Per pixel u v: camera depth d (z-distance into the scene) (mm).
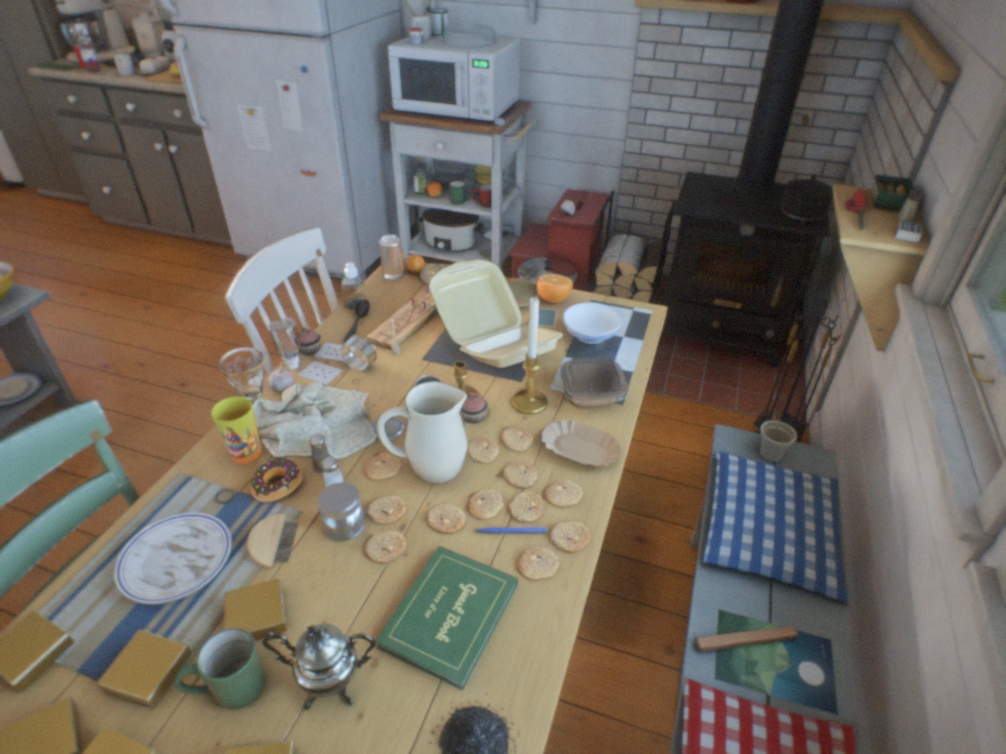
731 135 3039
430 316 1836
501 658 1049
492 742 932
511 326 1771
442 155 3087
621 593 2009
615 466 1389
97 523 2202
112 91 3351
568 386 1521
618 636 1896
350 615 1107
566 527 1248
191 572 1162
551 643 1070
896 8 2575
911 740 1222
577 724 1700
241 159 3171
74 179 4074
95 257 3688
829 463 1834
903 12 2503
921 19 2343
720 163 3135
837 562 1533
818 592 1482
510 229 3666
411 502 1305
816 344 2775
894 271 1766
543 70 3177
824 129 2897
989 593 1002
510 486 1342
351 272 1813
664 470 2423
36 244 3806
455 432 1279
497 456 1410
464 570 1154
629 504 2291
